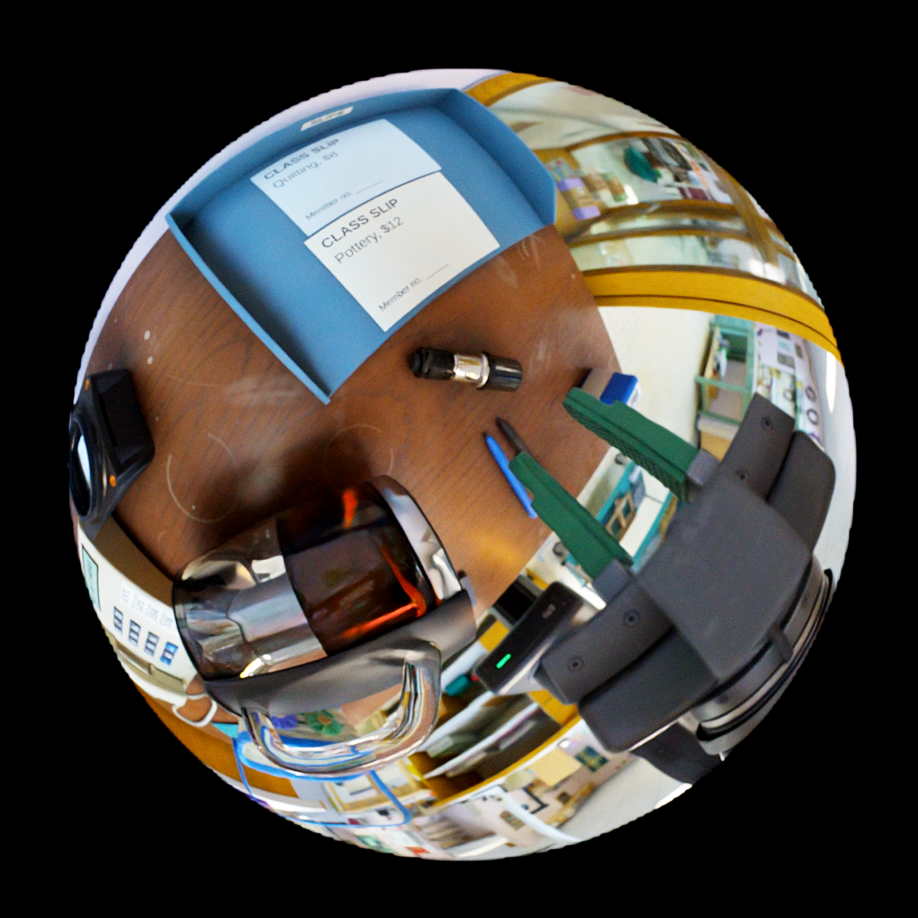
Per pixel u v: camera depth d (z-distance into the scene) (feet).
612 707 0.164
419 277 0.676
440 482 0.932
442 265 0.694
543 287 0.914
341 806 2.491
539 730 4.237
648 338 5.832
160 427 0.429
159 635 0.367
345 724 0.785
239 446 0.583
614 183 1.000
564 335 1.030
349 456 0.756
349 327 0.638
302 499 0.714
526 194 0.710
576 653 0.222
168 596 0.433
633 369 5.695
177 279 0.325
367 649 0.388
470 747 4.583
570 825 2.870
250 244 0.410
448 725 3.953
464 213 0.658
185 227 0.242
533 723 3.558
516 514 1.162
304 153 0.329
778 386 6.793
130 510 0.387
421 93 0.250
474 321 0.825
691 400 8.918
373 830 3.681
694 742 0.415
